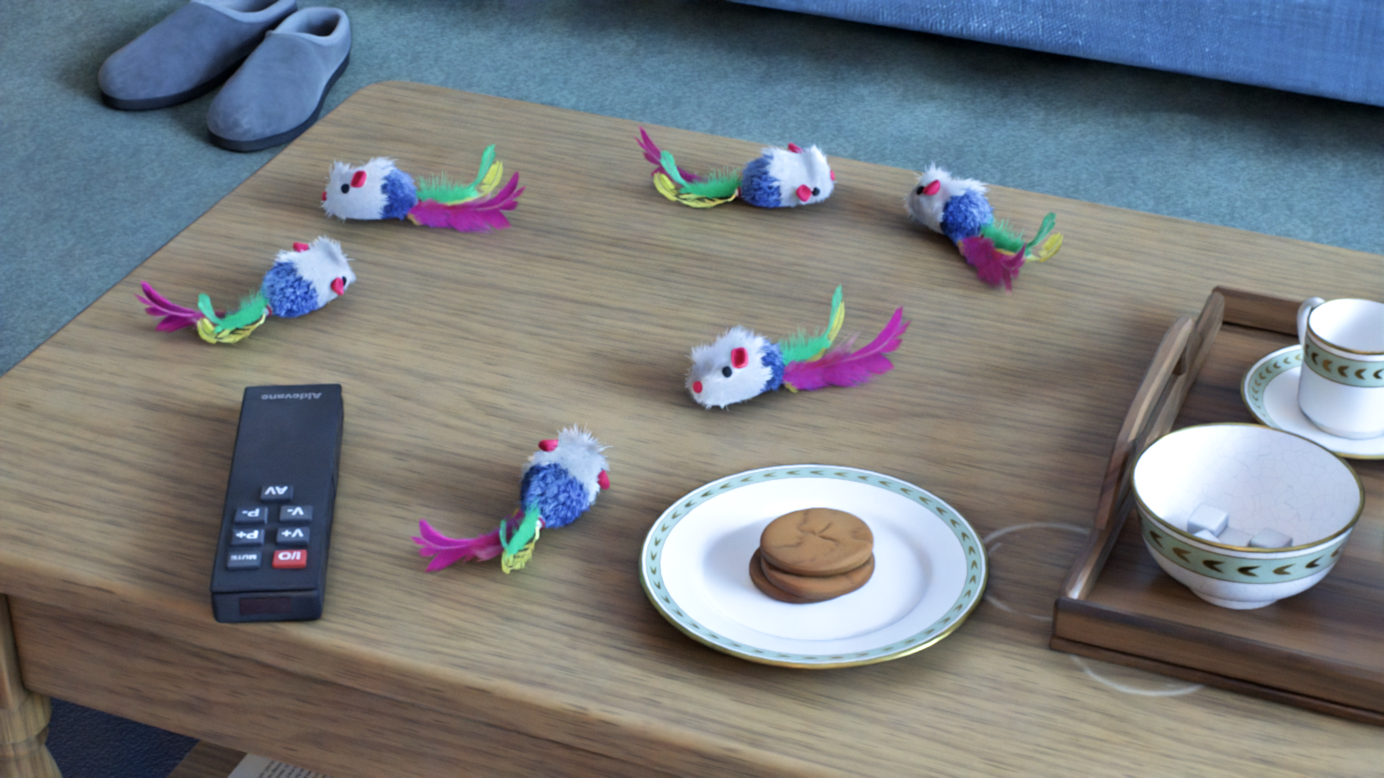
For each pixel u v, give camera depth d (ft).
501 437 4.495
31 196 8.569
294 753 4.328
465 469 4.409
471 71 9.393
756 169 5.181
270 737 4.332
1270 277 4.967
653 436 4.495
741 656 3.871
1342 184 8.581
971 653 3.960
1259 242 5.089
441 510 4.303
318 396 4.469
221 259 5.056
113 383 4.659
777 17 9.795
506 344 4.768
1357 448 4.352
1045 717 3.825
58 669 4.464
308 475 4.259
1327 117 9.023
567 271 5.005
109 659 4.397
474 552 4.160
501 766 4.145
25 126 9.030
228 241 5.120
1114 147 8.827
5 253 8.229
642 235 5.129
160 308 4.892
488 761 4.151
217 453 4.457
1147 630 3.876
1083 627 3.920
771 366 4.546
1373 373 4.303
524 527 4.172
